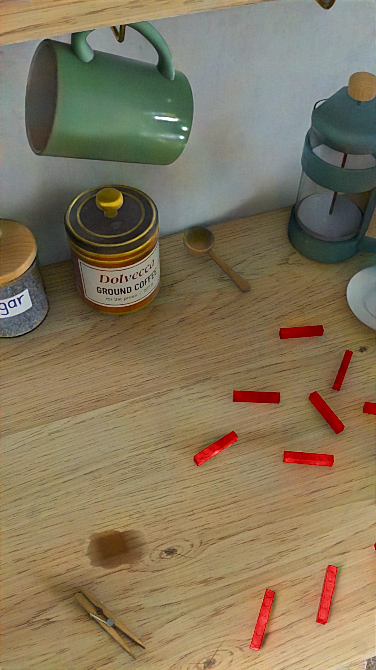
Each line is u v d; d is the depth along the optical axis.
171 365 0.666
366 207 0.692
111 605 0.522
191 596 0.528
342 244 0.728
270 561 0.546
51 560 0.543
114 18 0.322
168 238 0.777
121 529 0.561
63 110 0.402
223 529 0.562
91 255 0.628
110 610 0.520
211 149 0.707
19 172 0.642
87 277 0.661
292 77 0.666
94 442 0.611
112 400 0.639
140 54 0.586
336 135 0.615
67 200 0.693
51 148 0.422
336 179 0.652
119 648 0.502
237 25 0.596
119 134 0.430
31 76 0.450
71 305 0.712
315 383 0.655
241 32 0.603
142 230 0.629
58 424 0.622
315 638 0.509
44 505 0.573
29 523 0.562
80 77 0.403
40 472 0.592
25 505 0.572
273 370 0.664
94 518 0.566
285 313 0.710
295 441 0.615
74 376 0.656
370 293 0.723
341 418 0.631
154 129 0.439
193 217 0.783
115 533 0.558
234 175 0.751
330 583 0.526
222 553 0.550
